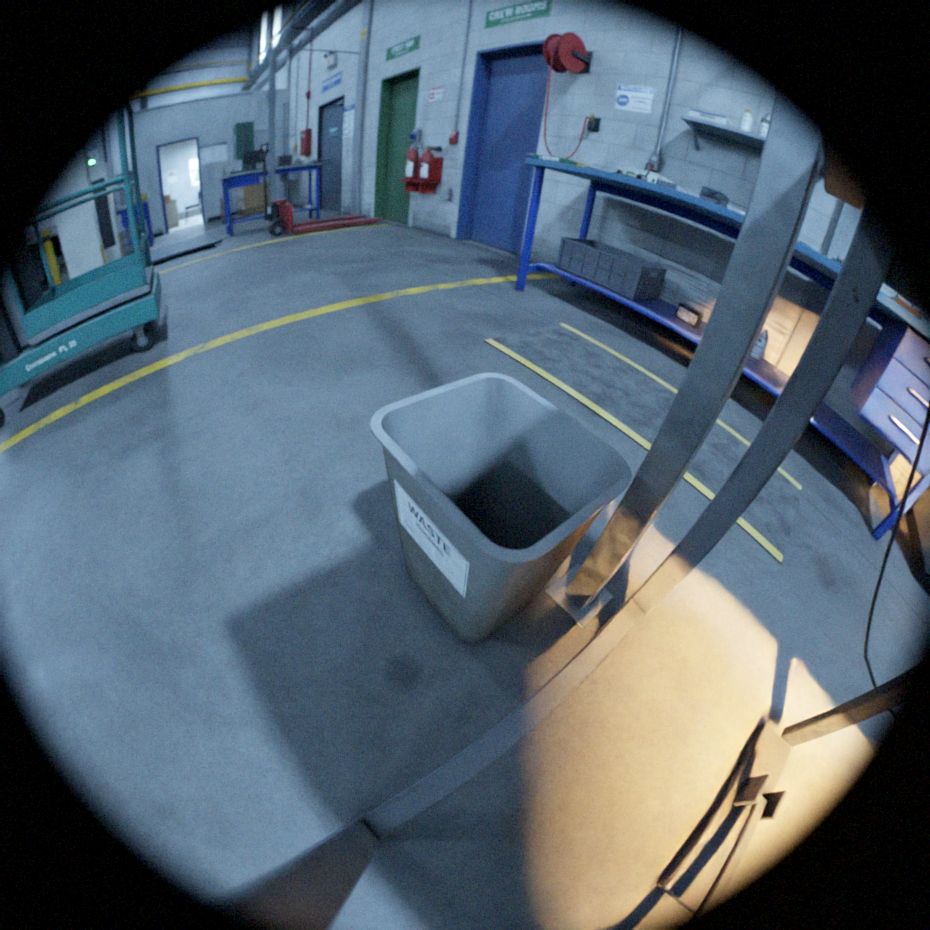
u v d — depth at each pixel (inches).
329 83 145.26
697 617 30.45
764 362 65.26
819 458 54.99
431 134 117.21
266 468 38.88
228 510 34.23
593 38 52.92
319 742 21.04
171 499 34.01
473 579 19.51
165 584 27.20
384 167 156.38
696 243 71.31
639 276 70.00
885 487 38.87
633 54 49.79
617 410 53.73
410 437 24.33
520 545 31.07
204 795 15.96
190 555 29.86
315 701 23.19
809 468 51.60
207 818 14.77
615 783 20.04
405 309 73.59
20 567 22.87
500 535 32.83
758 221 9.90
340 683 24.52
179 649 23.46
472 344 63.96
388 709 23.63
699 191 62.93
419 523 22.41
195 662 23.10
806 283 53.34
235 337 61.43
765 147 7.77
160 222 200.97
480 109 98.75
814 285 50.93
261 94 105.52
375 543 33.87
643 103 58.19
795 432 11.93
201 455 39.17
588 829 17.55
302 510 35.50
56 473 33.31
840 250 41.95
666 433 18.54
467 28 73.37
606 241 91.43
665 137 60.52
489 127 102.84
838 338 8.89
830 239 43.49
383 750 21.38
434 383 53.59
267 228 163.64
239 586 28.74
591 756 21.73
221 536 31.97
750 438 54.90
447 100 101.39
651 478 20.45
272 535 32.98
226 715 20.84
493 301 82.03
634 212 79.94
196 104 149.81
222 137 185.53
